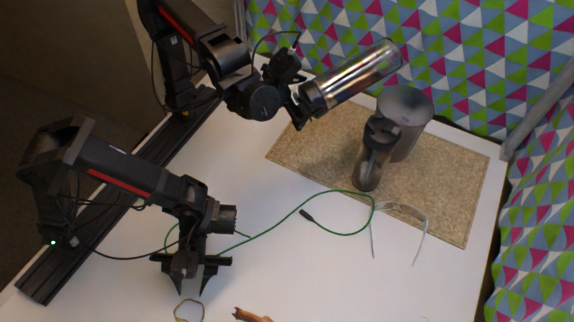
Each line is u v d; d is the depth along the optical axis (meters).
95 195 1.006
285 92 0.717
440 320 0.835
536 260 0.734
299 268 0.899
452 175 1.057
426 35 0.994
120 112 2.069
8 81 2.334
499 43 0.929
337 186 1.029
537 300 0.664
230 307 0.844
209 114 1.167
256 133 1.137
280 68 0.665
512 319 0.727
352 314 0.840
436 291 0.872
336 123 1.161
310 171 1.056
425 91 1.145
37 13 1.665
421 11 0.964
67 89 2.137
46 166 0.542
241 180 1.039
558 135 0.868
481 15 0.896
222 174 1.050
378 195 1.015
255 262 0.905
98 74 1.850
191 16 0.670
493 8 0.876
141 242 0.929
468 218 0.980
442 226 0.965
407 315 0.840
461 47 0.979
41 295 0.810
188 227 0.723
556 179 0.770
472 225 0.973
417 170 1.065
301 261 0.909
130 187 0.624
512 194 1.007
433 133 1.151
